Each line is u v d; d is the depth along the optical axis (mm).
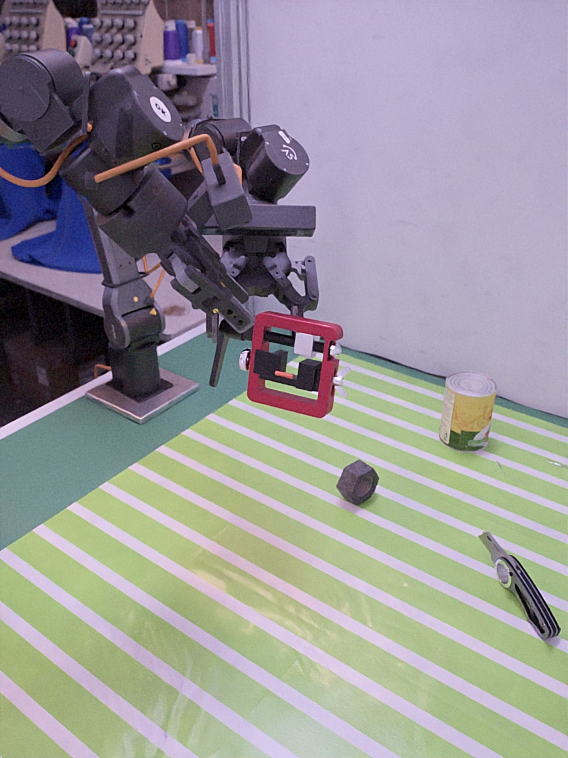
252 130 778
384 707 687
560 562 858
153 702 692
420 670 724
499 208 1079
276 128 787
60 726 668
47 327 2850
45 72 548
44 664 730
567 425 1126
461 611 793
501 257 1109
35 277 2124
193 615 789
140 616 787
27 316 3656
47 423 1134
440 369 1264
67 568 852
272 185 783
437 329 1231
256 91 1263
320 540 895
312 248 1332
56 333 2859
